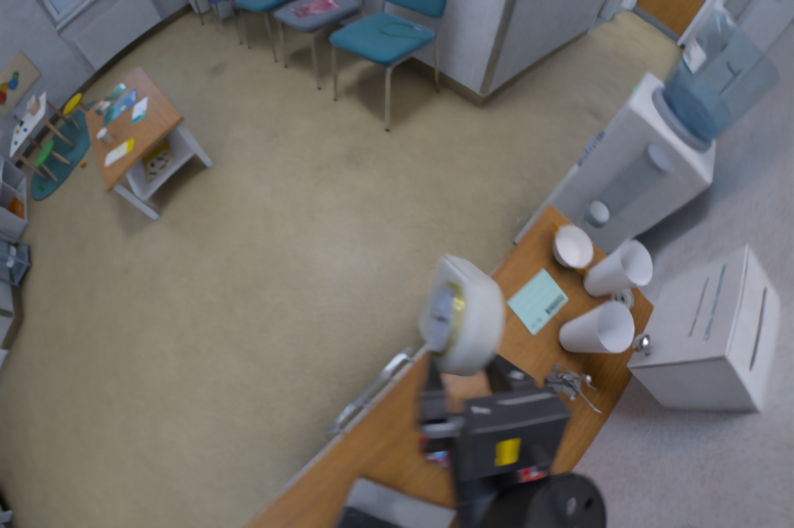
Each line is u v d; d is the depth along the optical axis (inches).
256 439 46.78
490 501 6.71
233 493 43.10
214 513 41.28
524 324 22.85
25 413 40.24
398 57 50.36
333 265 56.97
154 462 43.14
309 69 74.44
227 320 53.07
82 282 53.62
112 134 46.34
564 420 6.16
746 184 18.26
